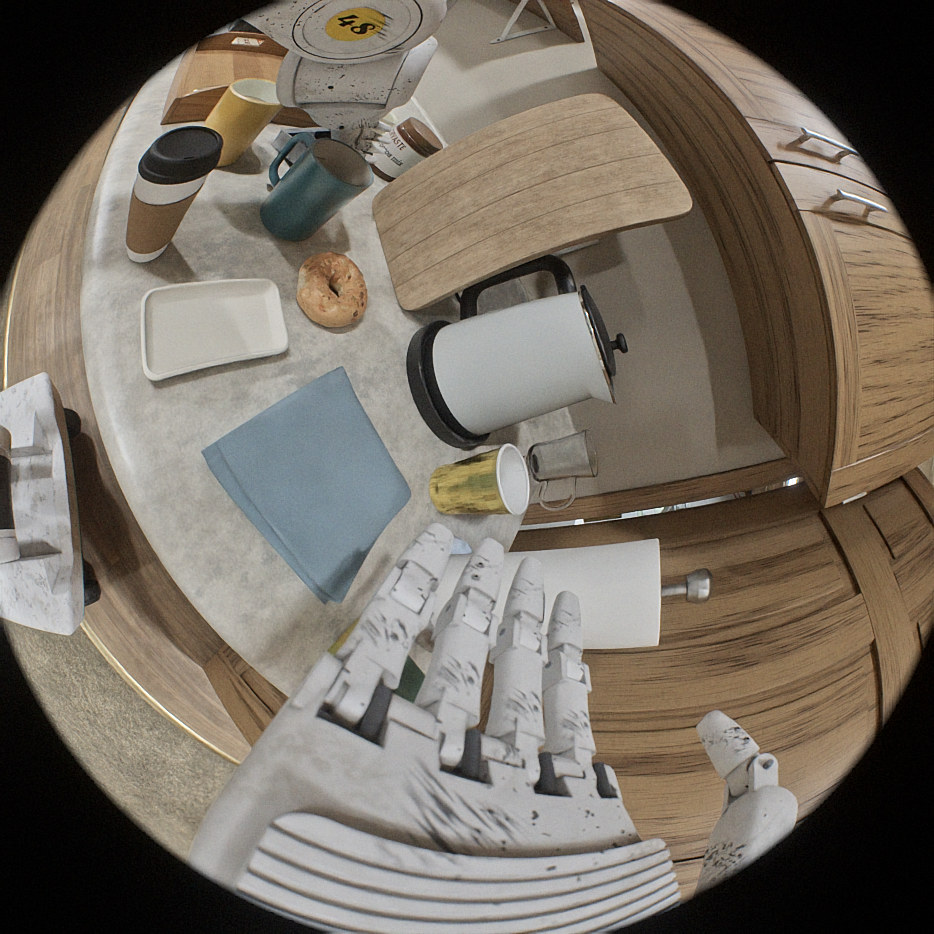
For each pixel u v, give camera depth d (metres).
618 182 0.207
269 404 0.215
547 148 0.221
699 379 0.467
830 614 0.164
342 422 0.265
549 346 0.303
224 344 0.177
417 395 0.364
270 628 0.176
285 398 0.226
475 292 0.395
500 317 0.333
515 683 0.066
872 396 0.107
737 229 0.230
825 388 0.165
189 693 0.486
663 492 0.587
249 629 0.162
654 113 0.193
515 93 0.292
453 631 0.073
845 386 0.132
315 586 0.210
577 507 0.694
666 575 0.461
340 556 0.237
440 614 0.087
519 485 0.374
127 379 0.109
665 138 0.235
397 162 0.342
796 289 0.162
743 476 0.484
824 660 0.121
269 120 0.117
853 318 0.094
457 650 0.066
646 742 0.218
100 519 0.412
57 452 0.193
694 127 0.140
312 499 0.227
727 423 0.473
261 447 0.193
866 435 0.128
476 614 0.082
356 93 0.084
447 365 0.351
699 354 0.446
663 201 0.193
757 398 0.396
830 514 0.289
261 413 0.205
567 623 0.100
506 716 0.056
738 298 0.344
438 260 0.329
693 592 0.202
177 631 0.556
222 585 0.155
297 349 0.243
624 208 0.217
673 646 0.338
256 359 0.207
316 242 0.264
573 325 0.289
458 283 0.328
